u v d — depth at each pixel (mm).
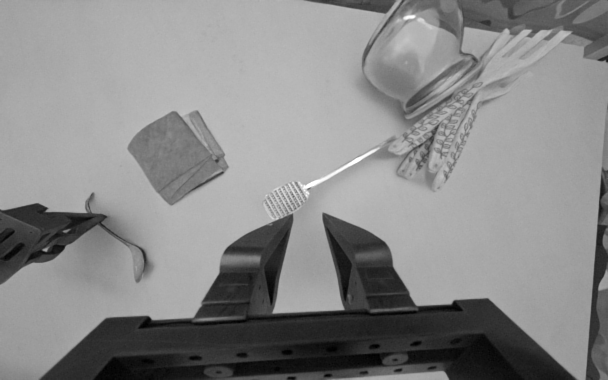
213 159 249
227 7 277
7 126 263
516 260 263
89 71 269
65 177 261
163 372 52
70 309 251
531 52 279
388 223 263
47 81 268
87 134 264
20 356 248
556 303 260
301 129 269
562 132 273
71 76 268
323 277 258
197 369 53
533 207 267
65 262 255
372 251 67
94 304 252
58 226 166
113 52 271
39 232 152
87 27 273
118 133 265
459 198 266
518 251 263
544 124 274
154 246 257
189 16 276
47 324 250
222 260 63
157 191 243
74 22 273
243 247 67
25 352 248
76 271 254
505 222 265
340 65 274
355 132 269
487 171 269
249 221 261
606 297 254
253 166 265
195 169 243
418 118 272
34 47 270
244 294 54
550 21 261
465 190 267
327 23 278
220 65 272
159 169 239
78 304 252
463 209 265
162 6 276
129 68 270
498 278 261
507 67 210
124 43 272
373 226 263
